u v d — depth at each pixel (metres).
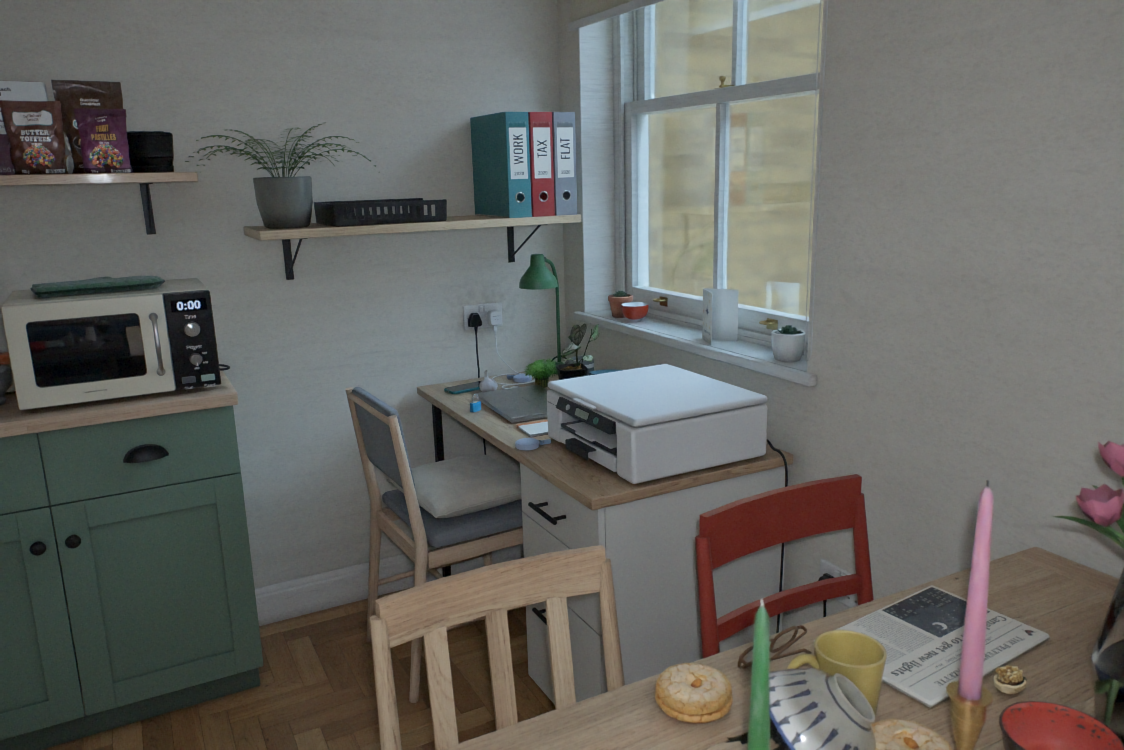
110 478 2.153
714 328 2.481
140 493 2.193
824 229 1.960
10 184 2.099
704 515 1.441
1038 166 1.501
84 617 2.189
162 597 2.276
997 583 1.434
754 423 2.052
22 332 2.028
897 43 1.724
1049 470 1.557
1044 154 1.489
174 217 2.492
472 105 2.840
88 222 2.396
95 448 2.125
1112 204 1.402
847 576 1.625
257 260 2.620
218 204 2.539
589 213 2.953
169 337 2.179
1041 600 1.377
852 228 1.887
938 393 1.744
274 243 2.633
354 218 2.704
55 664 2.180
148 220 2.432
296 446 2.787
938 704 1.121
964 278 1.657
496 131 2.666
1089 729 0.984
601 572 1.362
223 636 2.372
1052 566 1.488
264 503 2.774
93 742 2.282
